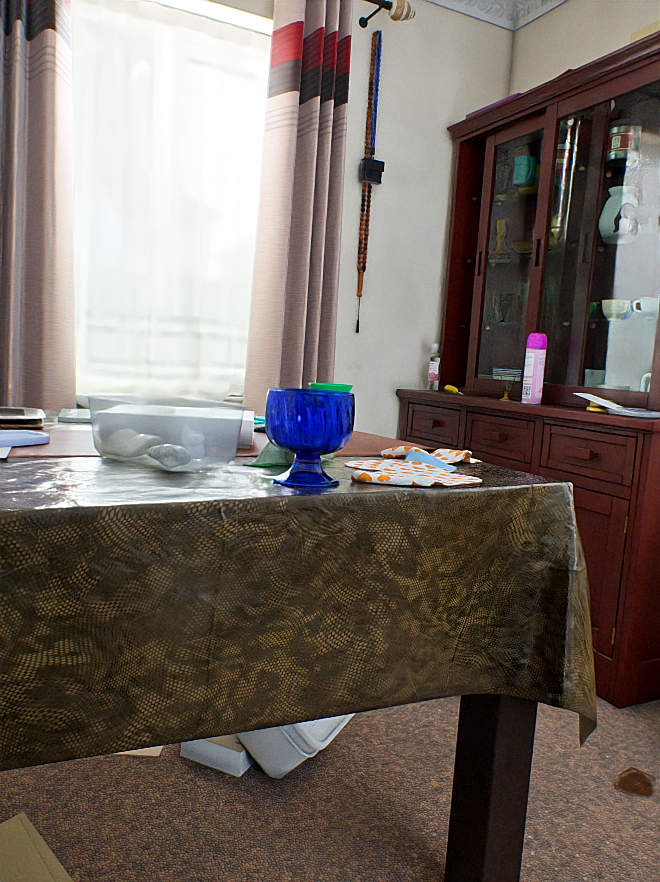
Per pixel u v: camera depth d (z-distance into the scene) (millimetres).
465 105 2862
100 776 1438
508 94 2949
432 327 2930
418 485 929
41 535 667
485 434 2347
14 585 658
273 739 1422
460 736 1119
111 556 702
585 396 2032
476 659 1002
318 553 826
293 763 1413
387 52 2674
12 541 654
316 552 824
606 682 1914
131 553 712
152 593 728
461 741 1117
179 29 2483
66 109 2085
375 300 2791
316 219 2461
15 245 2006
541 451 2152
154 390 2419
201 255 2459
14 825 1262
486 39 2866
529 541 1020
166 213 2546
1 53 1957
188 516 741
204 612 761
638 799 1478
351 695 885
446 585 942
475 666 1001
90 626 699
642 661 1899
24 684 674
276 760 1425
